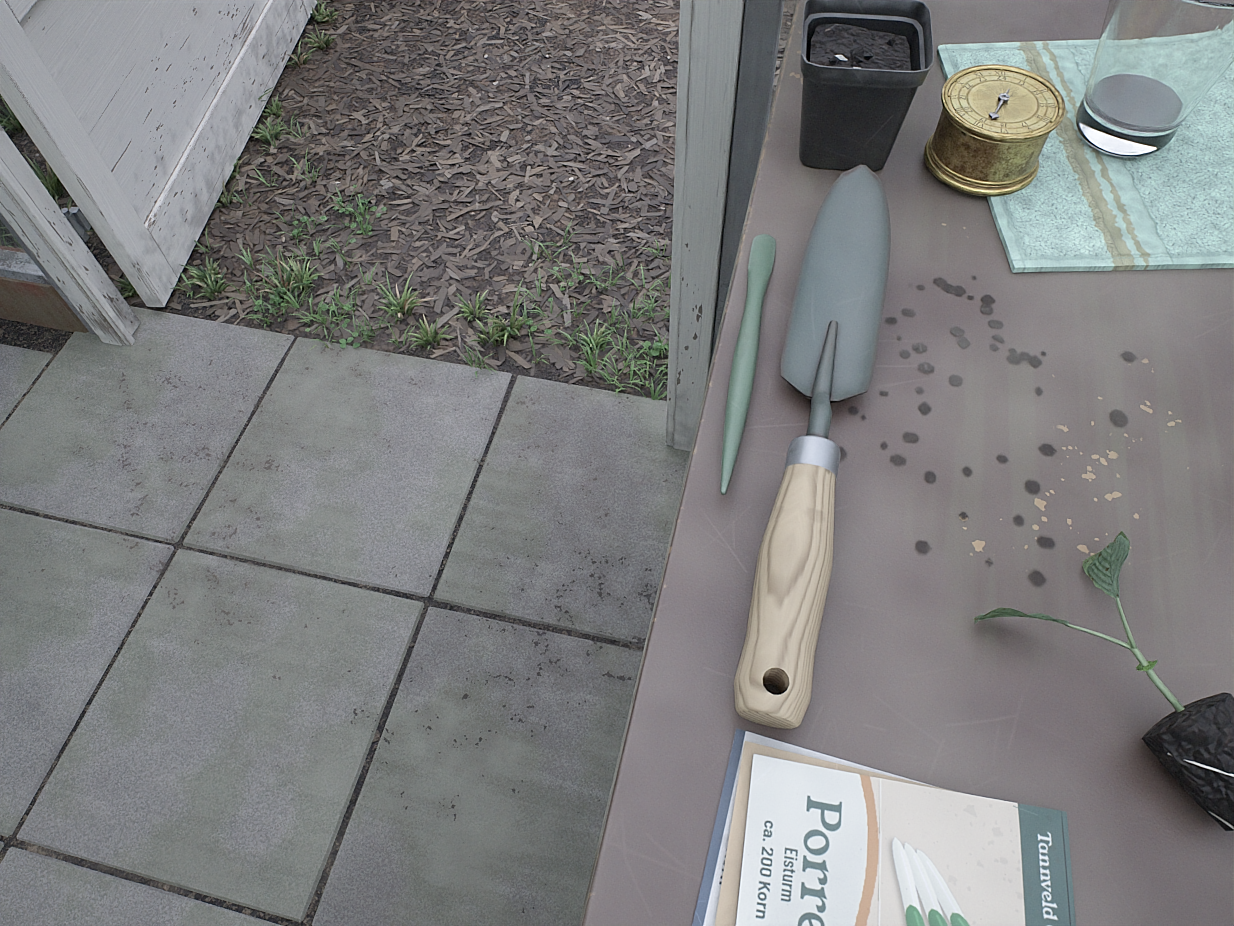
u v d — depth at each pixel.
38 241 1.337
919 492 0.411
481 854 1.073
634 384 1.459
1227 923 0.312
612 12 2.048
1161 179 0.514
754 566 0.393
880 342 0.460
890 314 0.471
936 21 0.615
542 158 1.775
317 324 1.554
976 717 0.354
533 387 1.459
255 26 1.831
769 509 0.409
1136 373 0.444
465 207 1.709
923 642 0.371
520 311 1.554
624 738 0.373
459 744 1.146
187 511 1.352
